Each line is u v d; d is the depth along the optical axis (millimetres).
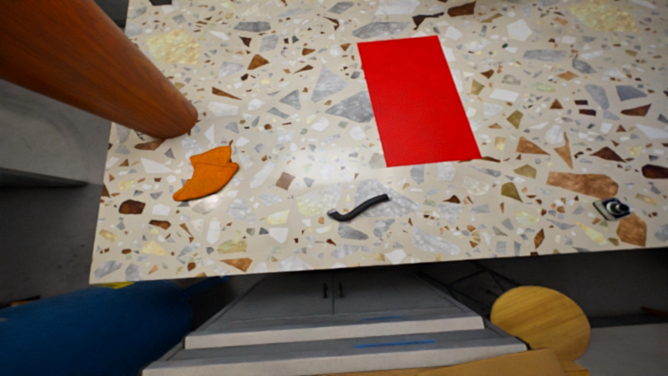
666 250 1180
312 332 491
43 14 261
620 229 496
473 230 504
